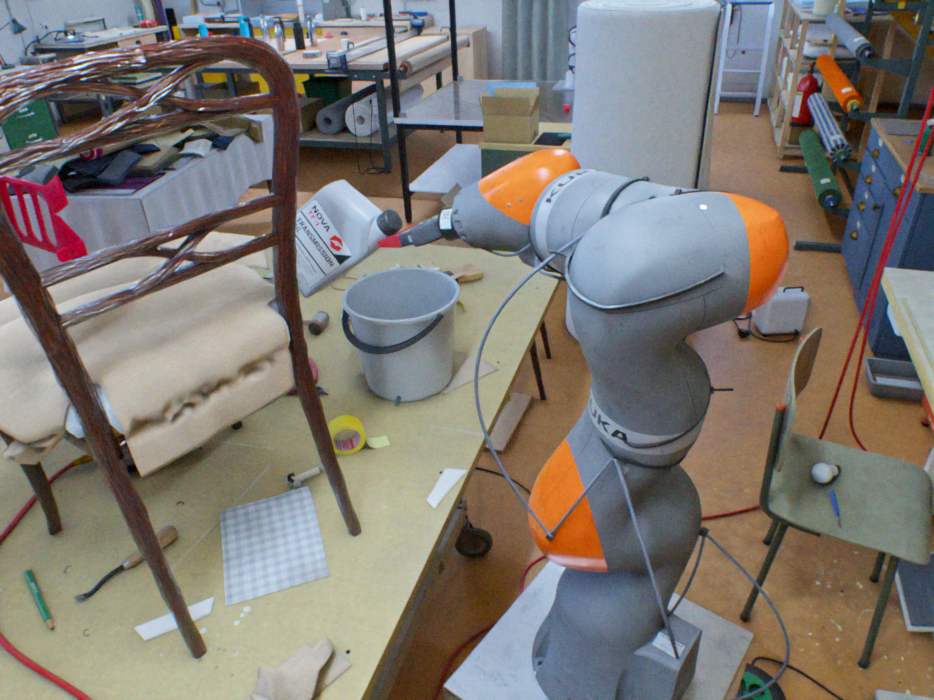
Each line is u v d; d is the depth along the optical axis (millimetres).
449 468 1452
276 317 1062
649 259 604
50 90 675
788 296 3263
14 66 7036
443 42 6402
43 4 7623
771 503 1803
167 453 978
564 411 2930
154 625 1143
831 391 2973
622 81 2652
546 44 7829
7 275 735
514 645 1187
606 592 1000
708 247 609
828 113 4545
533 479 2582
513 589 2159
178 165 3726
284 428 1591
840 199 4105
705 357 3242
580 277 645
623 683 1038
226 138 4146
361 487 1413
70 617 1164
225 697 1031
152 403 932
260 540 1298
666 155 2785
